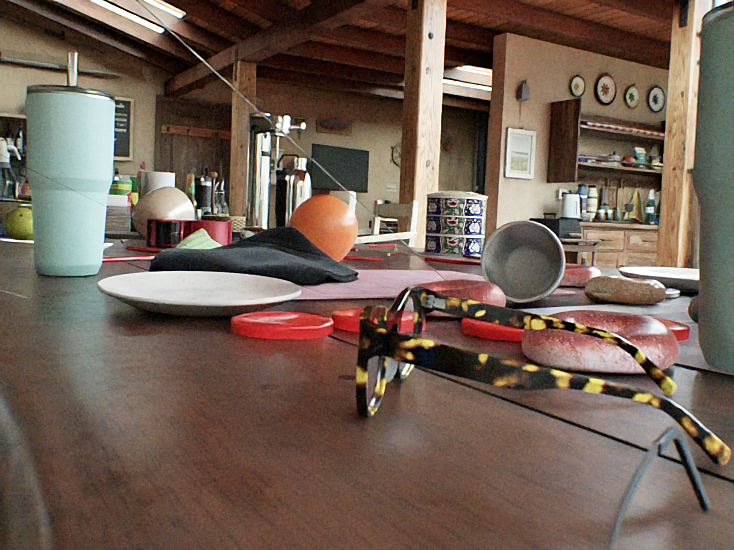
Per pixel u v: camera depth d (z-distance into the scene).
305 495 0.208
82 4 6.202
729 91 0.395
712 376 0.404
